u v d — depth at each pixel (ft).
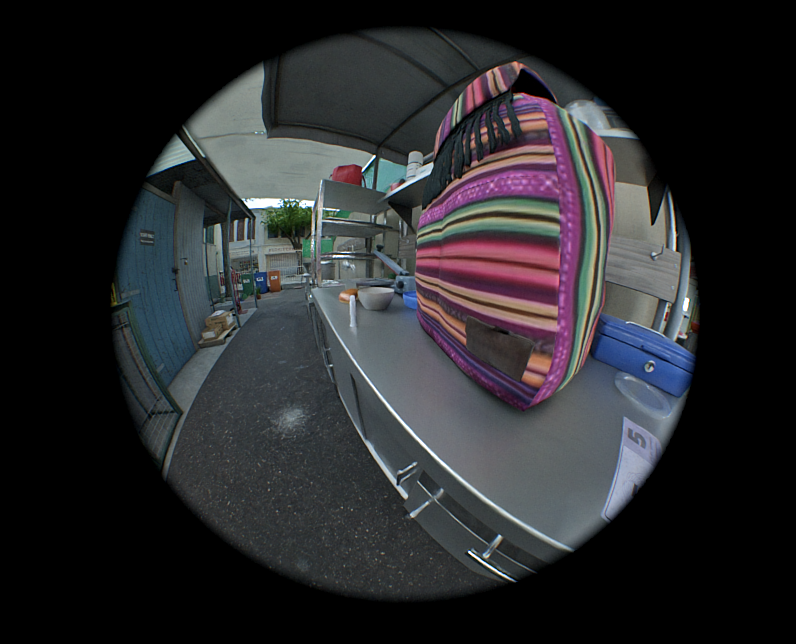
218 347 3.935
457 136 0.324
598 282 0.200
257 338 5.346
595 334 0.582
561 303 0.225
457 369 0.567
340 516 0.939
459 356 0.519
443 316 0.581
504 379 0.336
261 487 0.901
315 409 2.841
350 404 2.108
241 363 3.582
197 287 3.600
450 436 0.298
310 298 4.098
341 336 0.784
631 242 0.389
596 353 0.513
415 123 2.551
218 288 12.176
